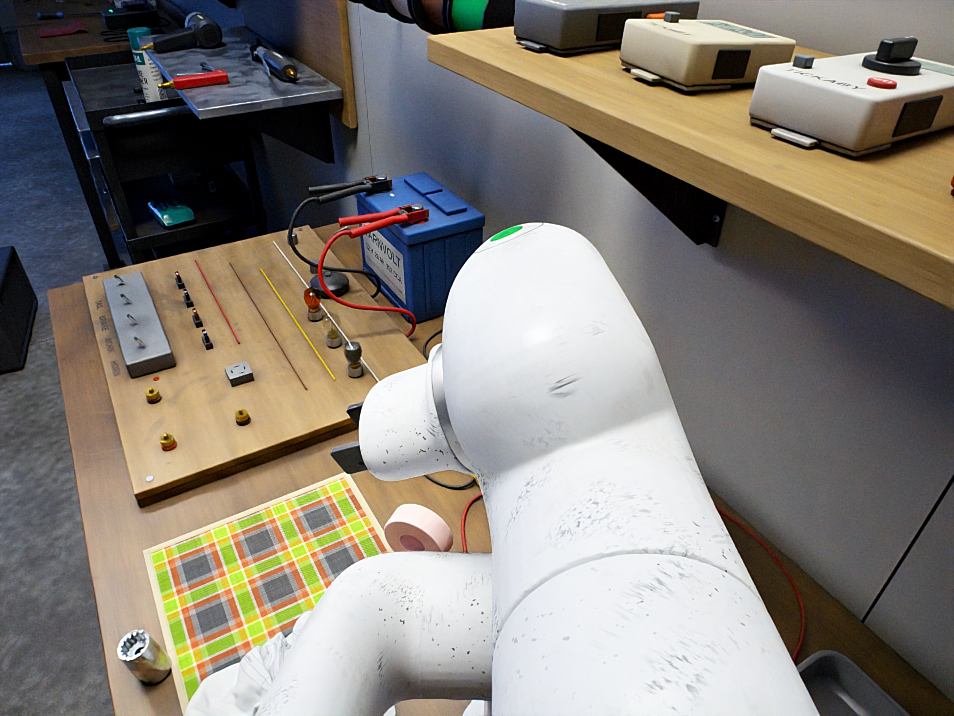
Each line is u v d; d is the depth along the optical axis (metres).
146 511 0.760
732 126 0.376
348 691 0.278
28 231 3.285
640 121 0.380
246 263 1.171
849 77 0.350
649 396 0.232
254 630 0.642
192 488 0.786
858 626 0.657
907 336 0.545
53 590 1.690
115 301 1.019
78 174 2.722
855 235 0.285
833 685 0.595
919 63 0.366
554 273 0.251
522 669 0.158
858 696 0.580
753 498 0.757
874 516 0.625
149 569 0.694
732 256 0.678
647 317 0.822
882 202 0.295
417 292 1.036
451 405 0.246
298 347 0.975
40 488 1.961
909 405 0.562
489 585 0.363
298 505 0.766
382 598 0.348
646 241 0.782
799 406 0.662
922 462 0.567
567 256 0.267
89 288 1.098
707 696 0.132
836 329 0.600
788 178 0.315
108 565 0.701
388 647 0.335
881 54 0.362
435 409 0.350
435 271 1.033
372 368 0.938
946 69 0.381
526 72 0.462
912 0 0.466
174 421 0.845
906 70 0.360
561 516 0.193
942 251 0.259
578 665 0.146
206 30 1.667
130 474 0.772
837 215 0.290
